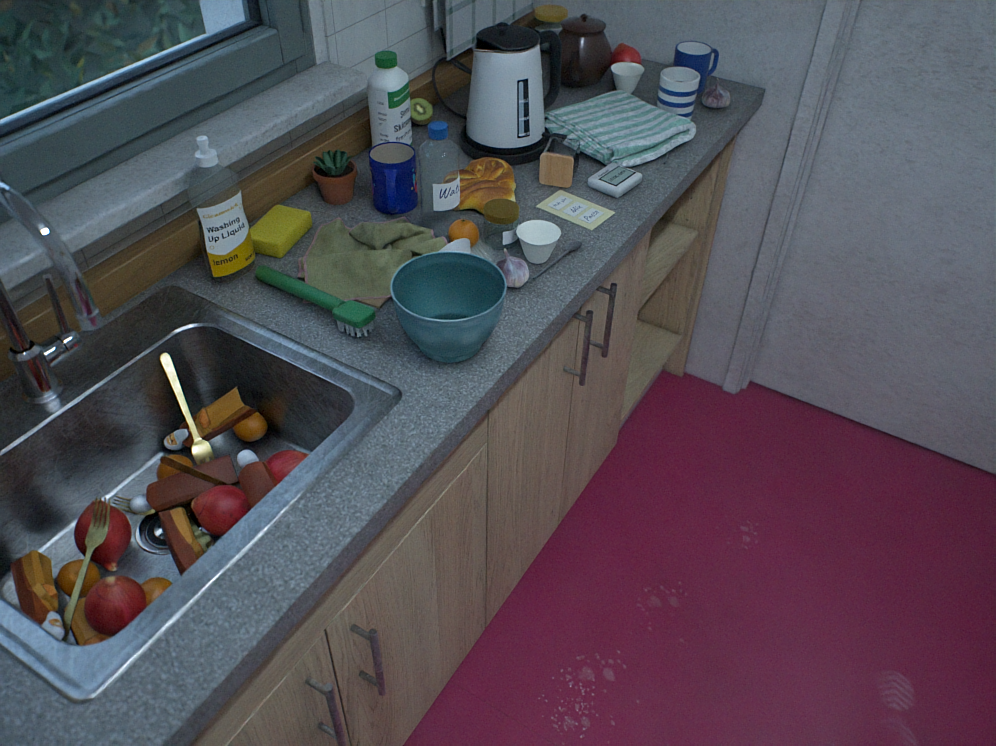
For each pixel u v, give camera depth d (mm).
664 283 2351
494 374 1204
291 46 1442
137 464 1278
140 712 833
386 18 1652
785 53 1874
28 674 860
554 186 1594
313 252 1418
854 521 2153
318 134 1604
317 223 1486
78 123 1155
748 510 2173
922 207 1966
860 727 1757
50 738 812
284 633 935
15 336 1079
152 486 1199
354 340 1254
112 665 865
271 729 1082
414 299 1250
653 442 2344
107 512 1123
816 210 2107
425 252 1394
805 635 1912
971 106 1792
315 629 1084
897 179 1959
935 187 1925
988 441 2221
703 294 2362
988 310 2022
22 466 1109
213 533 1167
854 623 1937
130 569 1154
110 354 1218
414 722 1568
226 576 949
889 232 2041
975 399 2172
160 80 1248
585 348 1492
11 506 1114
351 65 1614
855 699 1802
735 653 1876
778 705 1789
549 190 1583
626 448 2325
